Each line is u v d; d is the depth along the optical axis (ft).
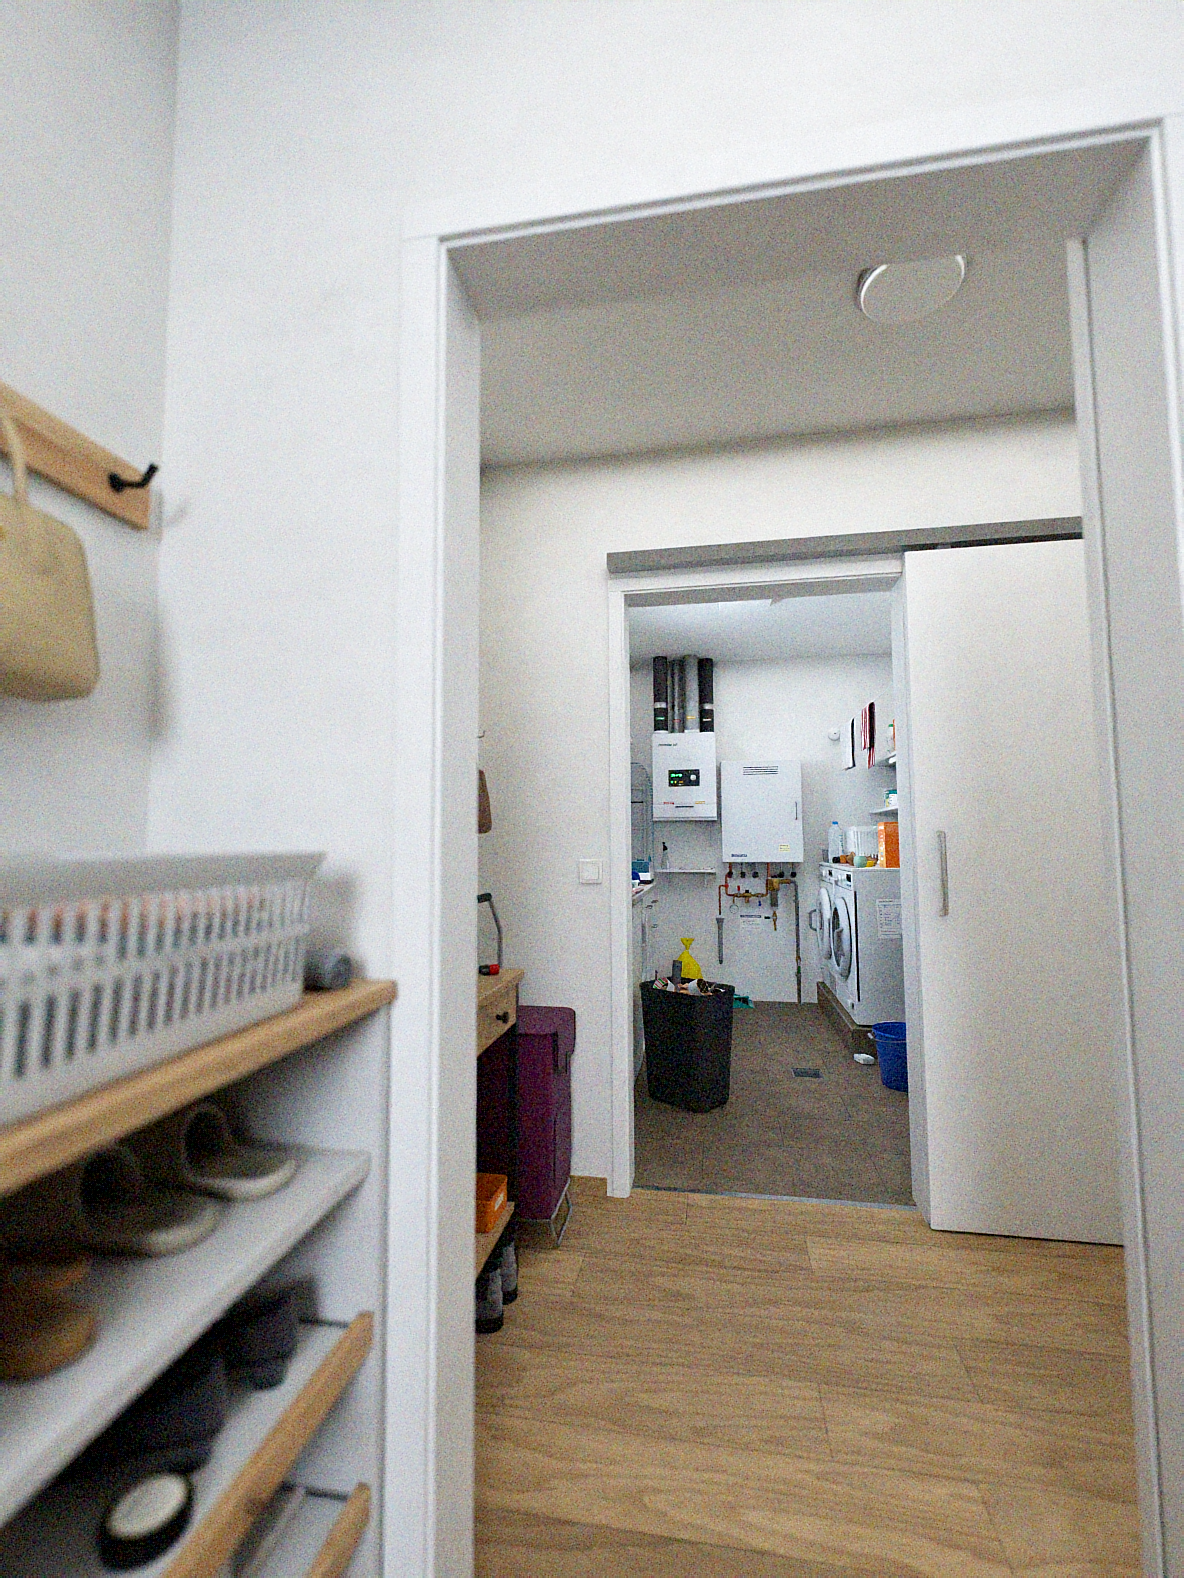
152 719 3.400
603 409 7.219
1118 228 3.023
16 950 1.448
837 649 16.328
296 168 3.476
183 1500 2.029
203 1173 2.617
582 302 3.646
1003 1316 5.568
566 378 6.733
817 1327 5.455
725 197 3.081
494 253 3.339
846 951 12.728
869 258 3.381
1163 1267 2.846
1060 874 6.801
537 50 3.291
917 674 7.157
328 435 3.341
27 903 1.464
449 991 3.177
